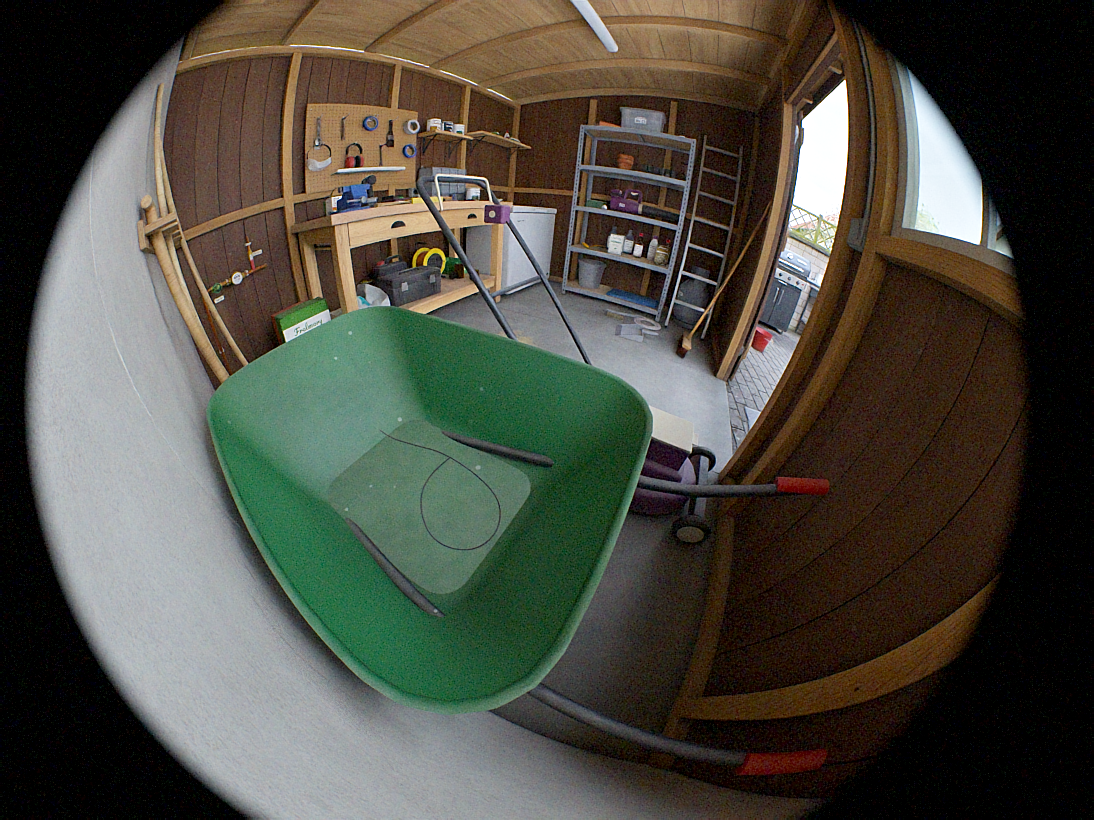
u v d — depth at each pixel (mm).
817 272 2686
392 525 509
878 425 286
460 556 480
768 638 344
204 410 506
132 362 113
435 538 499
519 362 629
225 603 106
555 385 604
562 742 359
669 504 852
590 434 564
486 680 180
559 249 2984
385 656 190
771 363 2137
